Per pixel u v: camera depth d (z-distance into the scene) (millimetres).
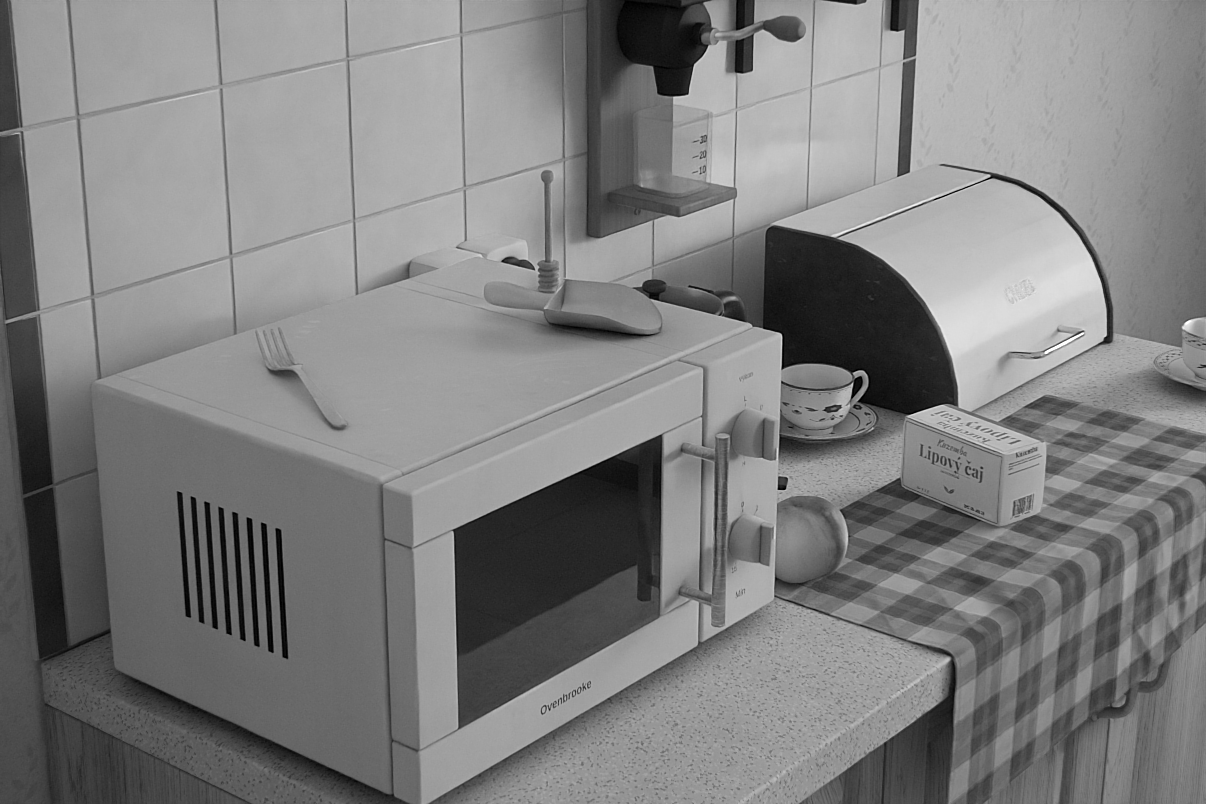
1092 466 2280
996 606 1958
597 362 1774
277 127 1937
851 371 2456
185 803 1774
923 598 1979
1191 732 2495
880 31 2691
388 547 1549
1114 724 2303
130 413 1702
